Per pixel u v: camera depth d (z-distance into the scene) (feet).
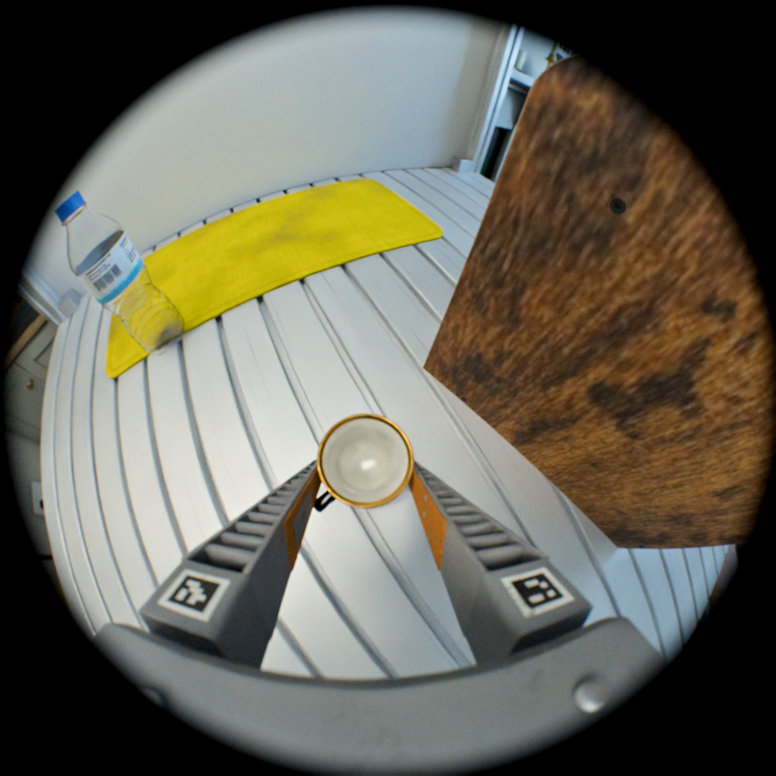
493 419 0.751
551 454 0.645
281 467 0.680
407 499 0.681
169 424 0.680
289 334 0.854
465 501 0.343
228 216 1.147
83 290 0.849
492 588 0.165
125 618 0.369
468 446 0.798
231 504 0.619
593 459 0.525
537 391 0.544
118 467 0.587
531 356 0.494
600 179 0.188
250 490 0.643
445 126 1.304
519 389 0.586
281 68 0.575
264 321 0.872
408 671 0.469
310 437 0.724
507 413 0.682
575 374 0.434
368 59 0.683
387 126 1.183
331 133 1.092
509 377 0.585
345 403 0.775
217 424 0.704
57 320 0.740
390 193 1.323
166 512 0.571
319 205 1.207
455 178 1.586
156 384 0.727
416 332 0.903
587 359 0.392
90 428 0.618
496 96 1.018
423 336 0.899
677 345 0.236
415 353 0.868
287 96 0.752
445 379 0.796
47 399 0.598
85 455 0.567
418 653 0.497
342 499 0.469
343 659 0.473
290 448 0.705
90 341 0.759
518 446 0.745
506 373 0.584
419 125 1.244
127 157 0.515
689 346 0.218
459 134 1.403
